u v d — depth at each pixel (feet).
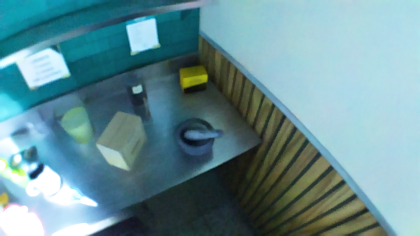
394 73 1.082
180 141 2.428
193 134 2.494
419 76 0.919
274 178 2.951
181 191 2.597
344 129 1.644
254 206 3.987
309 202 2.372
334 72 1.551
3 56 1.435
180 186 2.434
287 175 2.634
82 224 1.887
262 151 3.003
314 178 2.171
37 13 1.797
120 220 2.697
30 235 1.644
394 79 1.096
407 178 1.156
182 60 3.540
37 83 2.369
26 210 1.827
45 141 2.526
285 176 2.682
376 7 1.016
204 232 4.554
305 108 2.004
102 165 2.408
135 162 2.489
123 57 2.982
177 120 2.984
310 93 1.876
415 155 1.068
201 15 3.153
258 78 2.520
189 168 2.500
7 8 1.500
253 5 2.079
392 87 1.128
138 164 2.475
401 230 1.239
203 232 4.552
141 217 2.578
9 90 2.133
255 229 4.377
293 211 2.763
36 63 2.185
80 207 2.011
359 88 1.386
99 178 2.287
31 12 1.739
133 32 2.771
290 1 1.645
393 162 1.258
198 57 3.682
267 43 2.144
